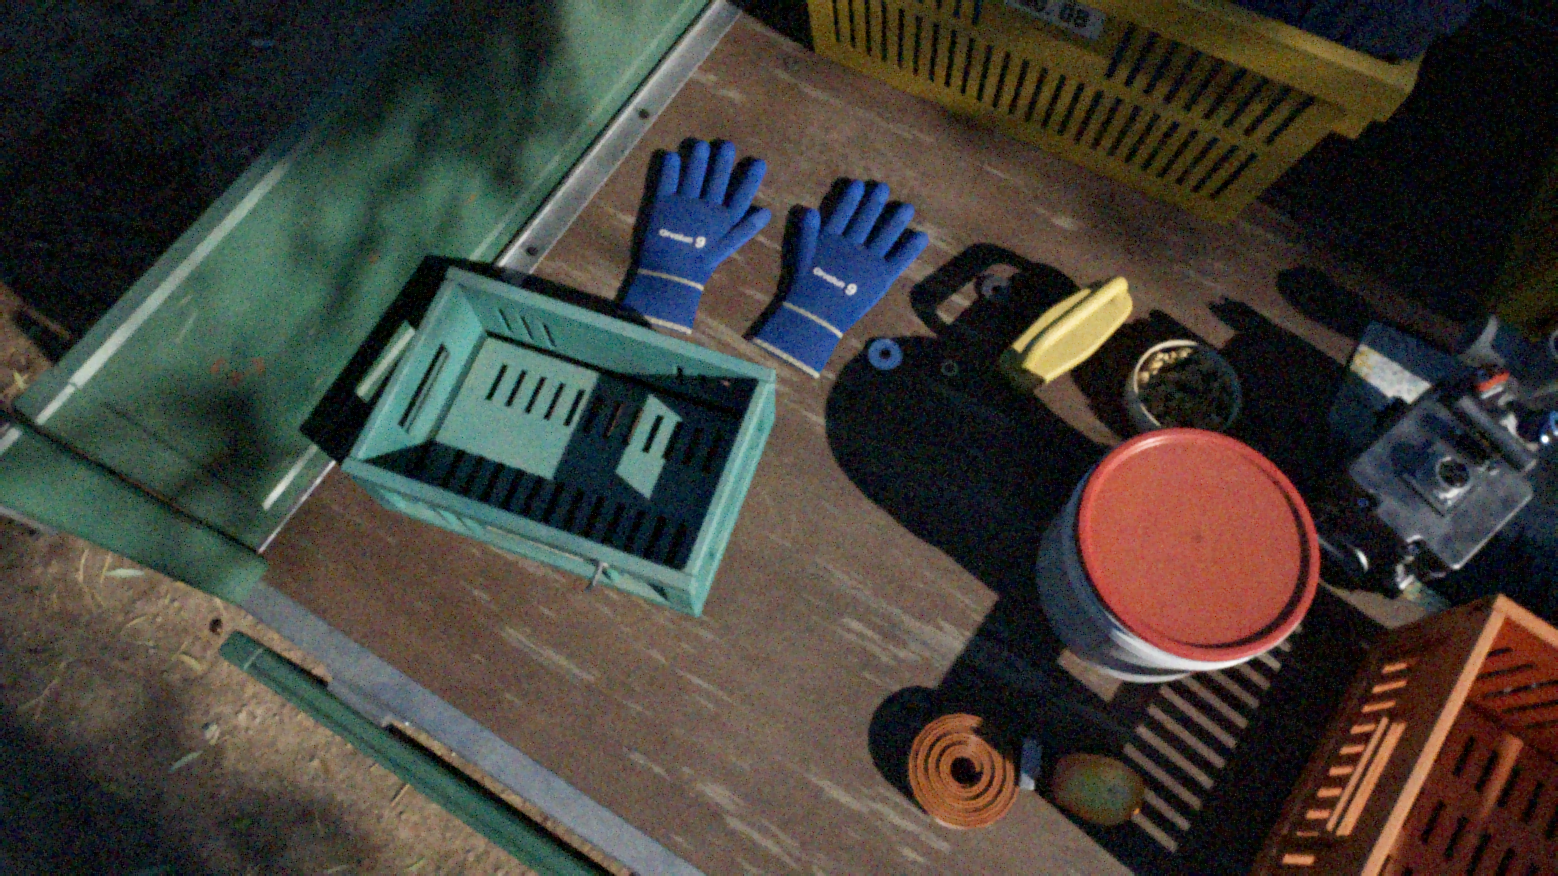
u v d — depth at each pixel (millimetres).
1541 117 1119
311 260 793
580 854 1090
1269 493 803
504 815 858
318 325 840
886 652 893
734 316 1012
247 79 1876
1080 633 850
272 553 916
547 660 885
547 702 872
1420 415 837
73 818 1408
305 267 791
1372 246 1054
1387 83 784
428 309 876
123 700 1466
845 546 927
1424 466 814
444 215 918
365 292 873
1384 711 790
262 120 1843
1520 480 817
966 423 974
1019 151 1091
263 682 894
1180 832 842
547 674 881
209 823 1409
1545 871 821
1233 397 961
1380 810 700
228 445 816
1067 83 980
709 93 1113
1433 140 1105
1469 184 1085
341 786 1429
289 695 889
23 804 1414
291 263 775
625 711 871
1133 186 1073
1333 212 1069
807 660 889
